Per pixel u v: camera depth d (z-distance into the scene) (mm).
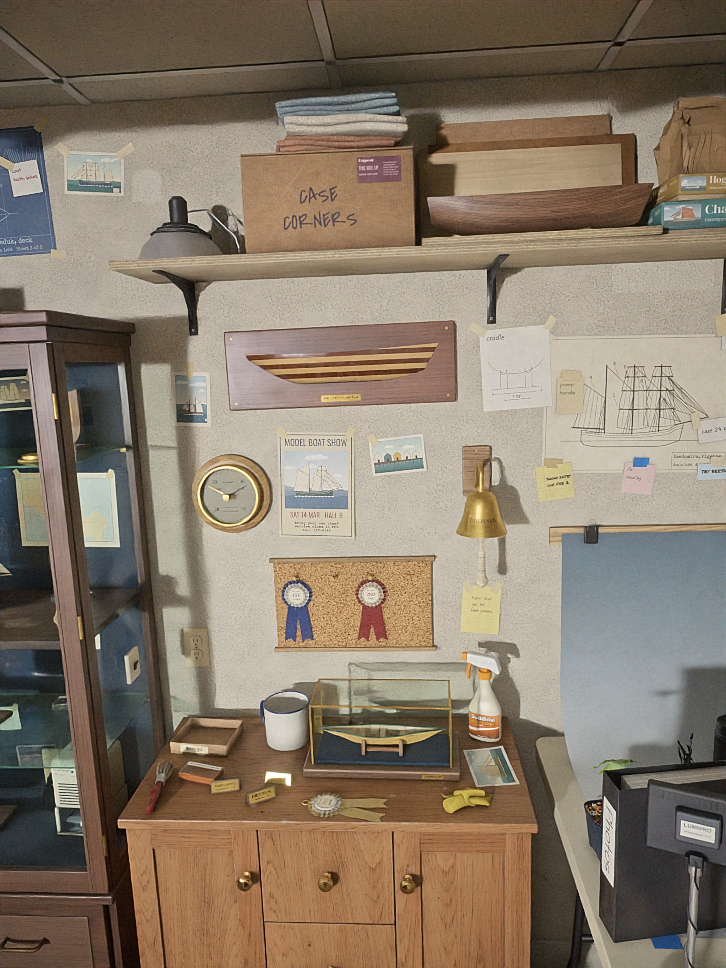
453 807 1452
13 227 1706
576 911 1749
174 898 1516
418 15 1284
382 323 1692
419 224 1646
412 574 1789
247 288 1698
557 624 1800
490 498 1594
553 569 1775
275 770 1627
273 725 1700
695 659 1763
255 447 1768
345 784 1563
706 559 1718
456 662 1837
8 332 1326
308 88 1601
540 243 1382
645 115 1573
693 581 1730
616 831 1139
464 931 1485
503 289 1660
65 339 1392
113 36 1322
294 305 1698
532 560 1774
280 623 1836
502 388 1699
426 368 1689
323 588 1811
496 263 1535
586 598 1755
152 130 1646
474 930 1483
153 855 1495
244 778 1600
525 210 1387
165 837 1481
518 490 1744
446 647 1831
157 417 1770
